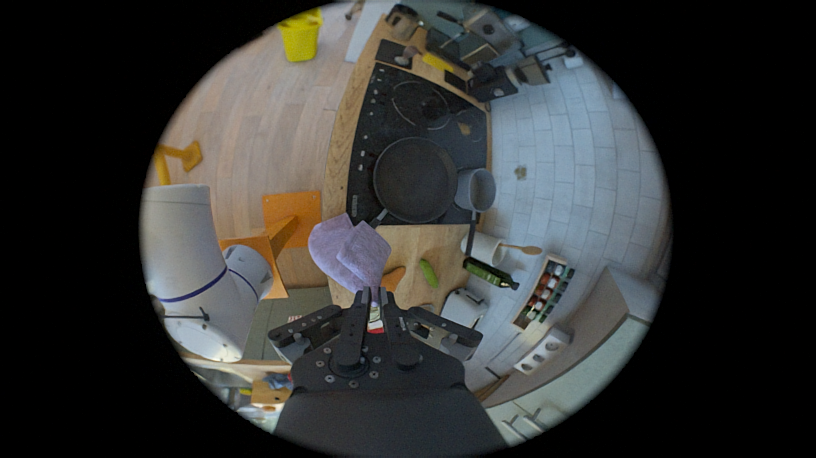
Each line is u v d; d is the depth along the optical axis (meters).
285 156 0.840
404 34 0.169
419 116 0.355
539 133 0.338
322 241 0.314
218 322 0.085
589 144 0.193
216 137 0.424
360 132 0.305
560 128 0.260
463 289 0.668
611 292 0.108
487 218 0.617
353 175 0.335
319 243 0.305
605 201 0.194
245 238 0.274
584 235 0.266
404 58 0.230
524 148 0.413
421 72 0.297
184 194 0.058
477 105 0.442
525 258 0.462
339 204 0.345
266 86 0.463
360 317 0.082
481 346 0.573
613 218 0.175
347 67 0.704
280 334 0.050
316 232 0.336
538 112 0.303
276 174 0.850
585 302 0.226
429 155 0.406
